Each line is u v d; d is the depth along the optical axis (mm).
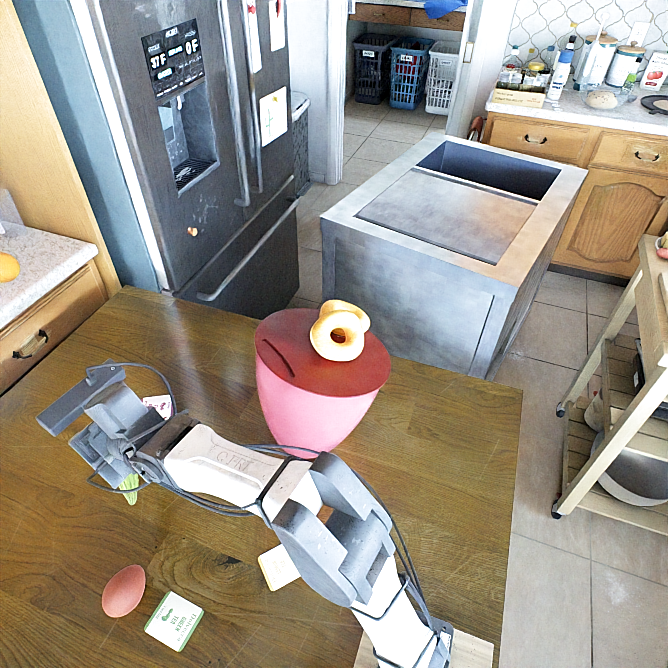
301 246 2954
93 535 851
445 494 918
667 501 1606
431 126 4413
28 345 1238
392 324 1701
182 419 588
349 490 469
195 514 881
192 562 820
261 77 1615
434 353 1669
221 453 522
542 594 1537
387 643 540
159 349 1184
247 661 718
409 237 1498
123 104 1088
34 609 764
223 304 1779
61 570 807
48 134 1132
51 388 1090
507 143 2335
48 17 1006
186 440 555
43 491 909
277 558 823
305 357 831
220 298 1745
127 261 1461
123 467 696
